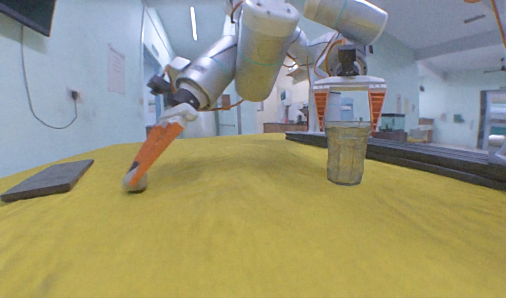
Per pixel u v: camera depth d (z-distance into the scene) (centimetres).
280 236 13.1
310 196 20.2
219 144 73.6
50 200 16.1
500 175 9.0
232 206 19.0
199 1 170.1
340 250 10.3
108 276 7.7
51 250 8.0
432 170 20.8
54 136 53.0
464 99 306.5
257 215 16.9
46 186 17.3
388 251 8.9
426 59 261.1
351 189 20.7
